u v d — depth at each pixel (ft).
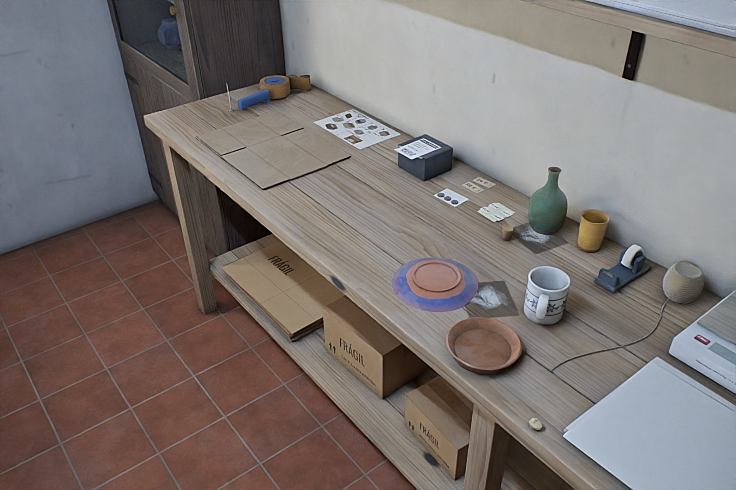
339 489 6.799
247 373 8.161
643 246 5.087
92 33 9.673
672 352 4.197
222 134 6.967
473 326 4.424
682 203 4.681
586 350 4.281
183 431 7.446
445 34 5.963
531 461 6.194
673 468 3.495
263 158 6.505
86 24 9.564
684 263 4.643
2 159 9.704
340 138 6.893
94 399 7.859
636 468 3.499
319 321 7.674
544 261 5.076
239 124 7.165
